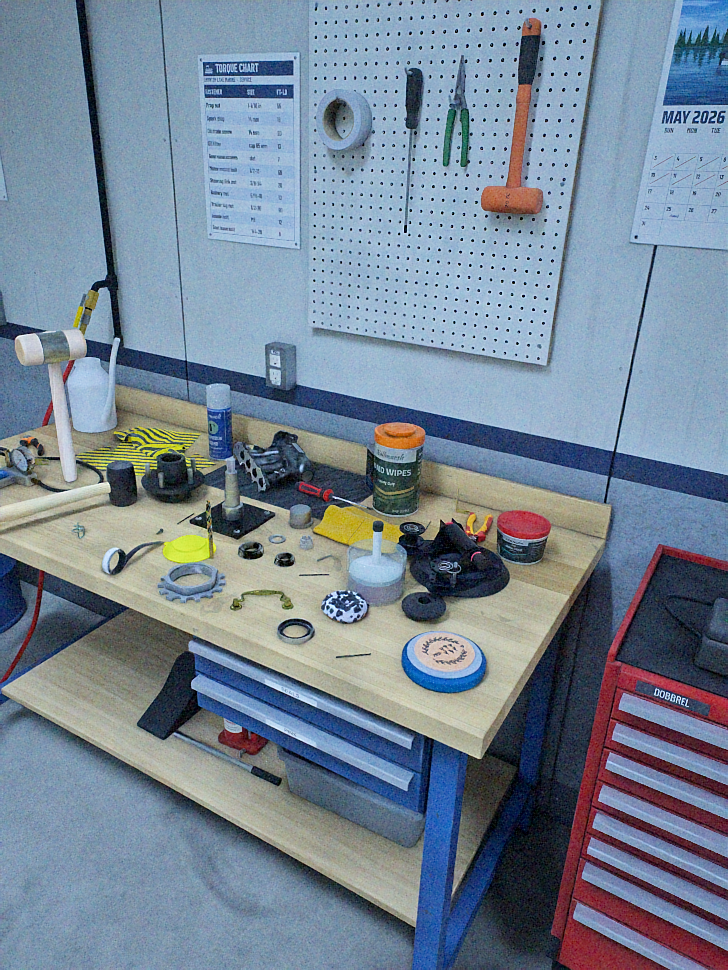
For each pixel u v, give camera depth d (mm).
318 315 1857
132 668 2293
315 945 1730
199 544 1556
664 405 1531
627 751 1274
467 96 1496
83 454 2017
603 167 1438
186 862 1915
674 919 1317
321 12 1590
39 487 1827
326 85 1640
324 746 1290
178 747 2002
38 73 2086
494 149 1504
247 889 1852
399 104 1571
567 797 2015
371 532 1620
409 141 1568
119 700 2162
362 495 1840
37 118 2147
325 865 1691
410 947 1733
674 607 1406
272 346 1941
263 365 2036
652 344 1502
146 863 1910
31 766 2190
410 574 1507
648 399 1543
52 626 2810
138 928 1756
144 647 2388
